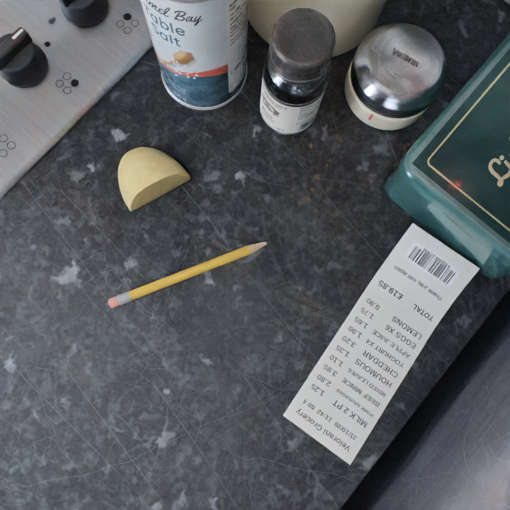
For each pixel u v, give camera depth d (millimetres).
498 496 259
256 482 353
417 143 335
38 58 379
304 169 392
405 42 359
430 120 401
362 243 383
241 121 397
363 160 394
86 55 394
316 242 382
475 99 340
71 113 386
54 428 355
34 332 366
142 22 400
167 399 361
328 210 387
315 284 377
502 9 419
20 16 398
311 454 357
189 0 270
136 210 383
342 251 382
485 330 422
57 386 360
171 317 370
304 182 390
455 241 364
